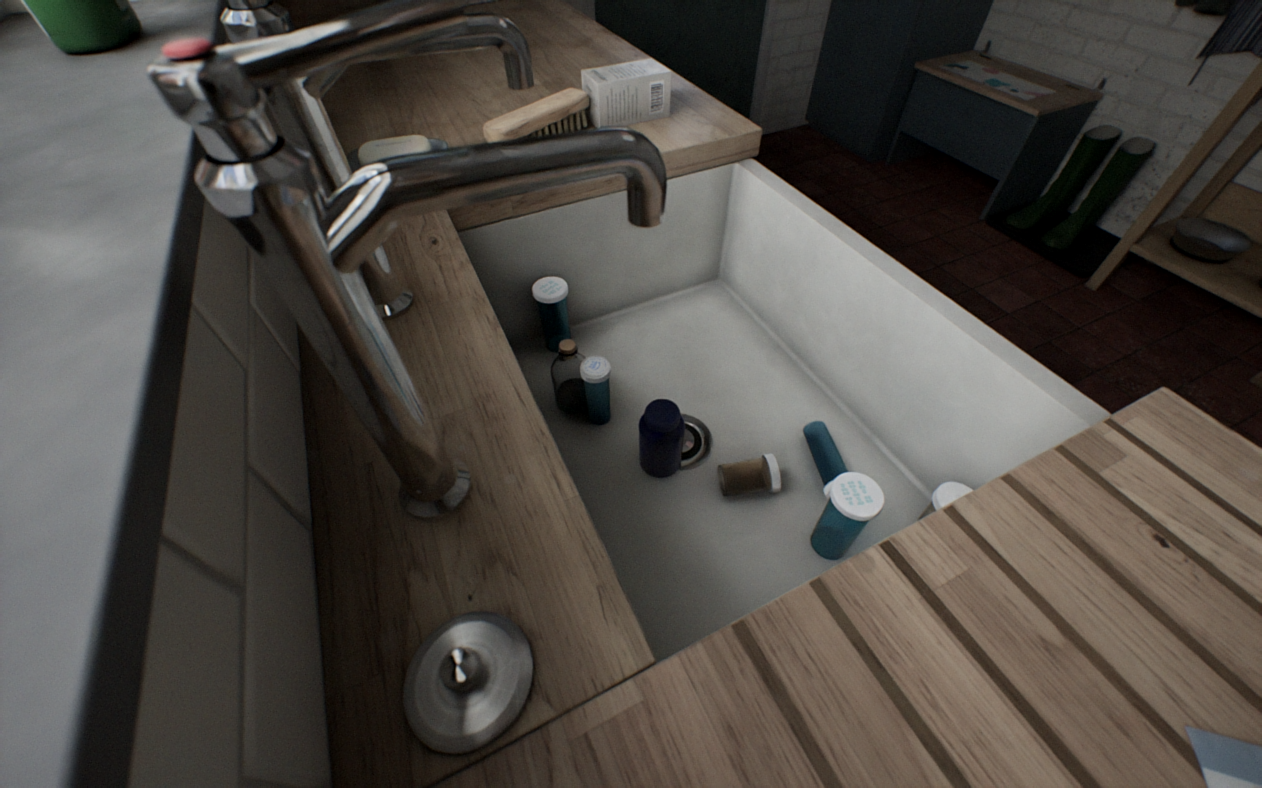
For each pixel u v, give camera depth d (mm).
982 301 1887
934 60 2264
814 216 665
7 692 114
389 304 476
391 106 816
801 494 633
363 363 248
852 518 500
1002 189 2145
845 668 284
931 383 577
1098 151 1971
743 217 795
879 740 262
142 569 143
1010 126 2023
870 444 681
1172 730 263
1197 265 1686
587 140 234
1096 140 1944
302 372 436
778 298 781
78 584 130
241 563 240
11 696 114
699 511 620
